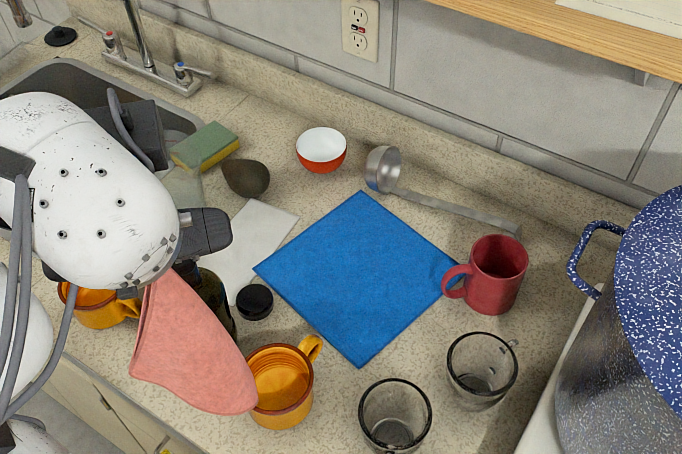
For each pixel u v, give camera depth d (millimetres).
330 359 896
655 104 820
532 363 887
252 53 1213
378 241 1024
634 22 614
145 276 382
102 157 333
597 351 598
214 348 672
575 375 664
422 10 925
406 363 890
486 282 875
